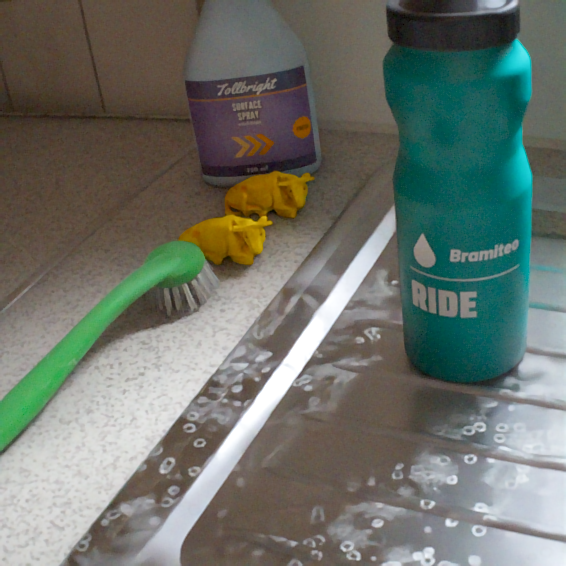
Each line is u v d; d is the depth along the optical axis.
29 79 0.930
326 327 0.518
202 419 0.452
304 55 0.647
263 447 0.436
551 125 0.679
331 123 0.778
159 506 0.400
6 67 0.936
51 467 0.437
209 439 0.438
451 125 0.368
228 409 0.457
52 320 0.564
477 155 0.379
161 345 0.521
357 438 0.432
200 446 0.434
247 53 0.631
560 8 0.616
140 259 0.618
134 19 0.815
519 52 0.366
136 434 0.452
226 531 0.389
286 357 0.489
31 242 0.670
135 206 0.697
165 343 0.522
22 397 0.459
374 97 0.745
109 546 0.381
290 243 0.606
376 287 0.549
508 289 0.419
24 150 0.860
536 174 0.646
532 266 0.540
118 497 0.407
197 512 0.401
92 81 0.887
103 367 0.509
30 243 0.669
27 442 0.457
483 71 0.354
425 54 0.361
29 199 0.746
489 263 0.406
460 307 0.422
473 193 0.386
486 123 0.366
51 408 0.481
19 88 0.945
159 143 0.810
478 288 0.414
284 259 0.588
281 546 0.374
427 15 0.348
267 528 0.387
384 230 0.603
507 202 0.391
